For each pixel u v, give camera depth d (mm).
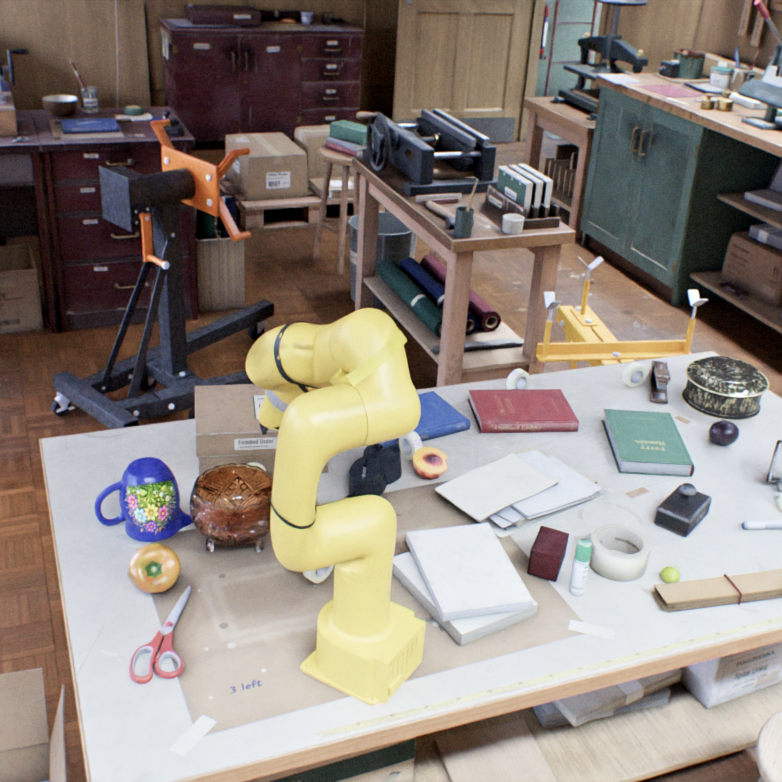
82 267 4056
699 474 2010
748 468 2042
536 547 1675
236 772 1306
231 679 1437
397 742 1872
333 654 1413
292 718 1381
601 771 2022
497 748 2038
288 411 1194
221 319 3995
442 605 1546
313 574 1616
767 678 2241
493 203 3592
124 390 3742
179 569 1592
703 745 2099
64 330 4130
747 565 1753
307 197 5479
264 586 1622
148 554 1572
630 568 1678
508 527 1798
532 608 1587
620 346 3142
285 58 6587
